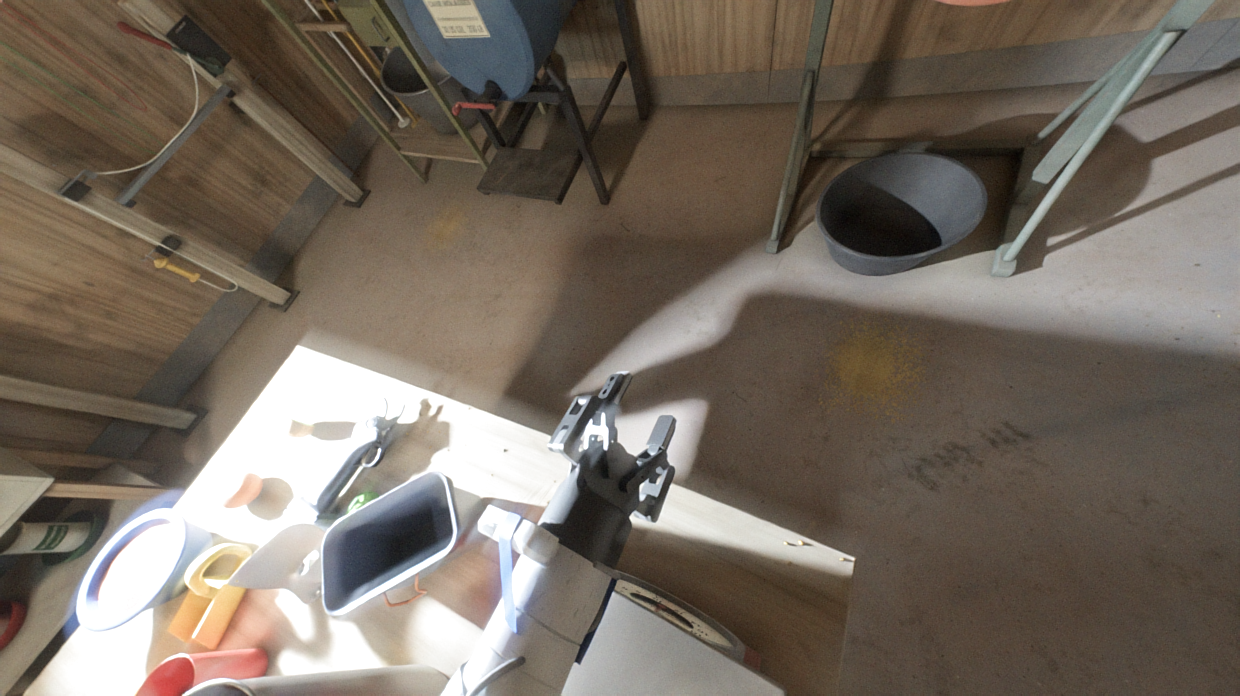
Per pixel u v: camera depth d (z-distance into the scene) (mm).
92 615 844
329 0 2617
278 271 2656
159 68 2123
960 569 1228
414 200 2611
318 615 797
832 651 575
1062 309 1414
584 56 2249
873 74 1858
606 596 365
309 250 2686
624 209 2106
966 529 1257
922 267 1578
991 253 1536
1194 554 1148
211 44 2075
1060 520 1221
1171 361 1301
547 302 2011
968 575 1220
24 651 1818
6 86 1838
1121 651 1114
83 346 2120
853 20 1728
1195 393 1263
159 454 2299
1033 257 1496
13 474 1615
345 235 2653
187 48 2017
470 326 2087
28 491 1639
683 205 2008
